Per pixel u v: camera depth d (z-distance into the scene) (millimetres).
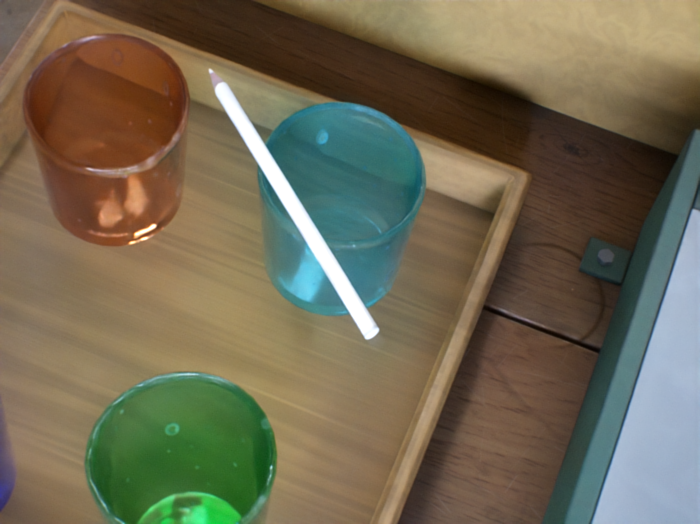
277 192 692
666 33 770
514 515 732
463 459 745
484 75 859
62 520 699
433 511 730
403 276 783
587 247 813
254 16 880
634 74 807
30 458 713
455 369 719
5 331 747
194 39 867
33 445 717
